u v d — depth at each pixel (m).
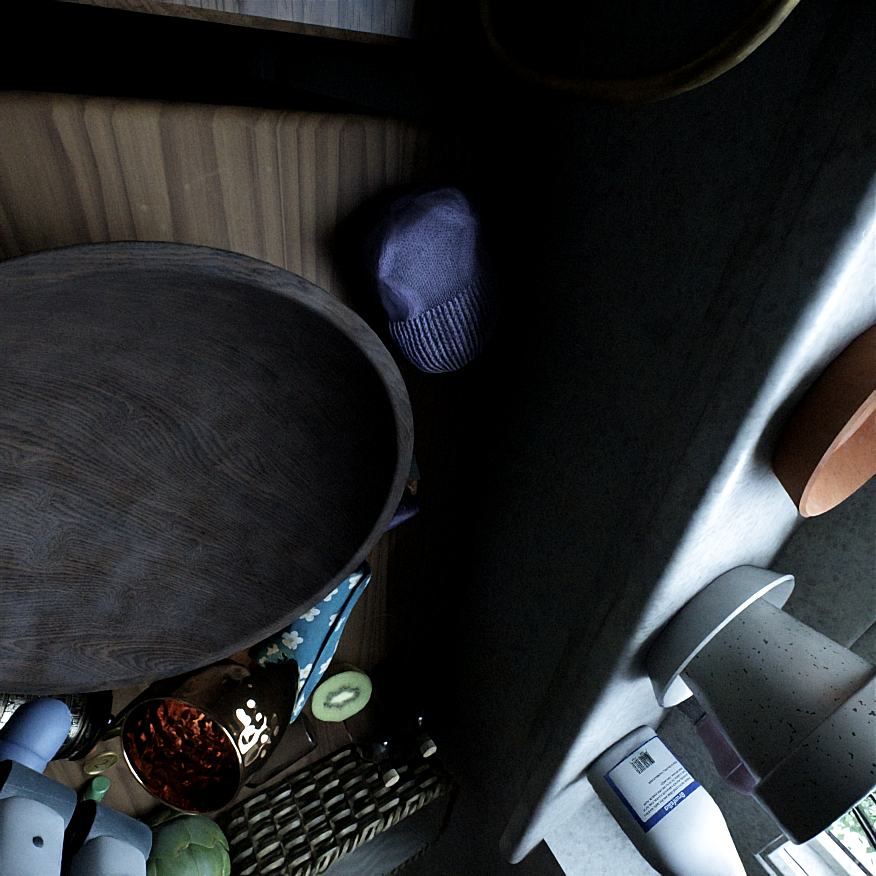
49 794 0.100
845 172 0.189
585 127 0.326
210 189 0.244
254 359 0.277
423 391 0.384
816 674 0.306
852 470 0.305
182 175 0.236
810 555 0.394
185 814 0.491
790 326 0.217
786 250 0.211
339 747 0.634
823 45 0.211
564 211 0.356
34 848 0.087
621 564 0.362
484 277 0.301
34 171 0.210
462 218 0.271
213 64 0.809
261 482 0.331
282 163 0.254
